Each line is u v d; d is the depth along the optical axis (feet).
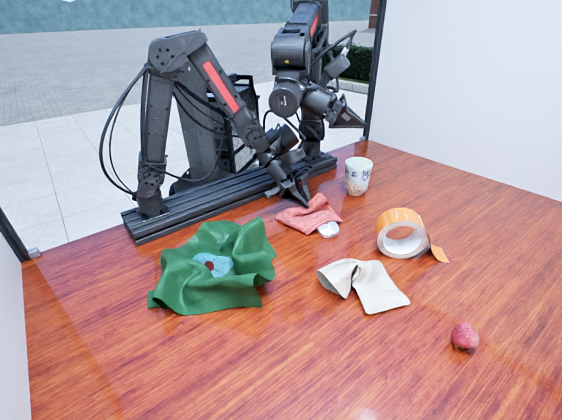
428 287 1.986
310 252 2.309
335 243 2.391
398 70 3.596
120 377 1.545
